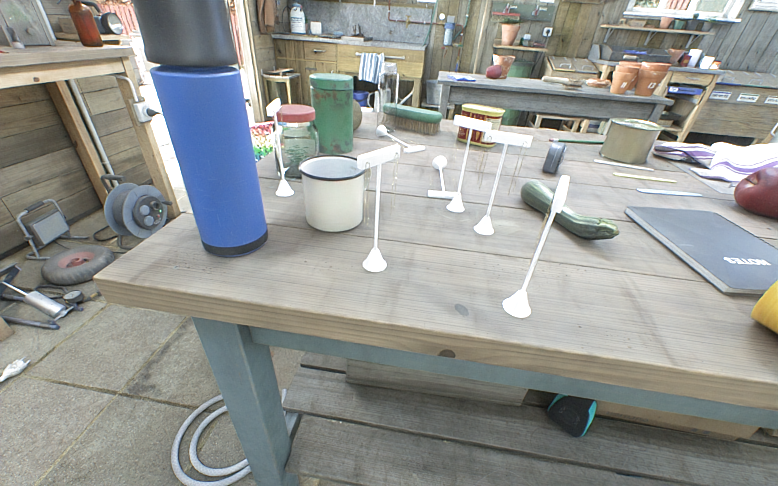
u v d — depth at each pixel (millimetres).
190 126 304
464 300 354
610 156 802
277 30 3811
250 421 579
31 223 1516
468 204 551
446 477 714
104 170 2001
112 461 912
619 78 1764
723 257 437
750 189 570
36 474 875
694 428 819
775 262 435
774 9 3357
